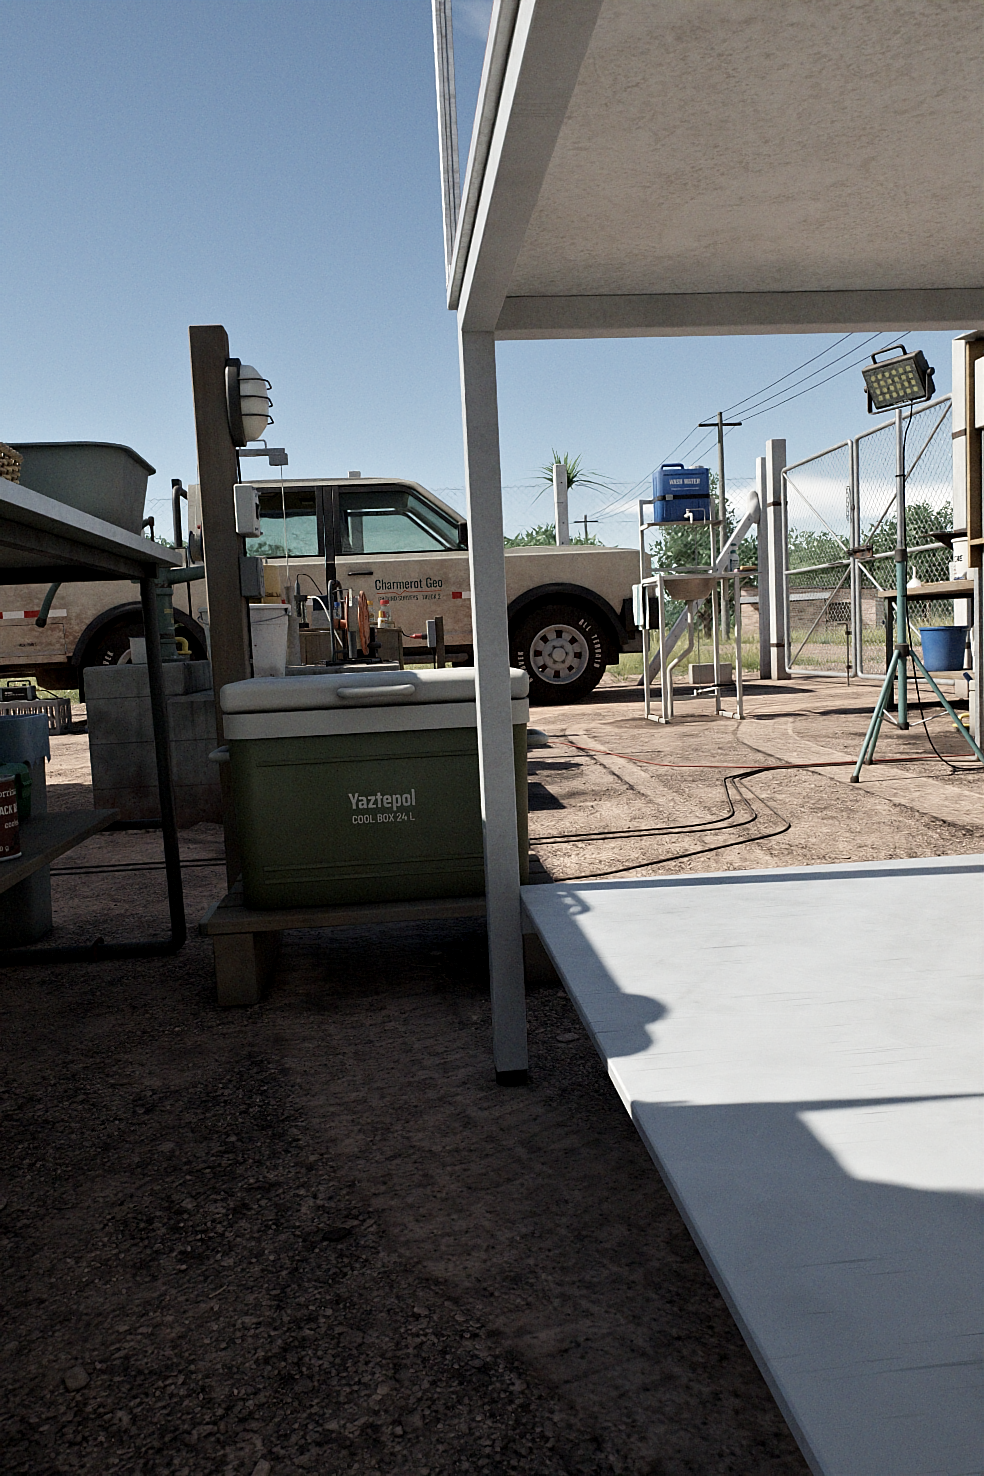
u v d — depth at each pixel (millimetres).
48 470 1537
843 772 3725
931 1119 622
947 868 1244
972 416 3792
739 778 3666
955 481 6856
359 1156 1091
